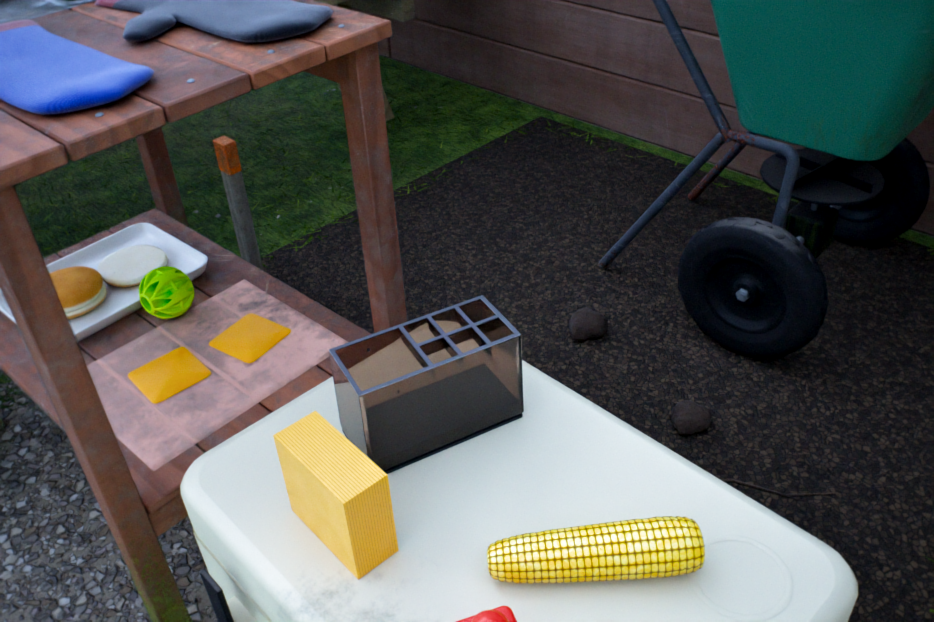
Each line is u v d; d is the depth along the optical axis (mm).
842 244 1694
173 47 867
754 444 1269
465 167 2040
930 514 1149
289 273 1704
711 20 1825
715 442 1277
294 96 2453
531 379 875
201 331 1172
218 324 1183
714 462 1244
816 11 1139
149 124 738
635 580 675
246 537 728
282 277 1694
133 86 755
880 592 1057
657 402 1353
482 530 722
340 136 2217
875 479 1204
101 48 876
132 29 873
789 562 681
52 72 791
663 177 1953
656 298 1577
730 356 1434
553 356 1456
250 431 833
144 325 1188
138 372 1102
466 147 2128
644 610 653
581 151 2079
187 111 761
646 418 1325
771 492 1194
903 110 1174
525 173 2001
